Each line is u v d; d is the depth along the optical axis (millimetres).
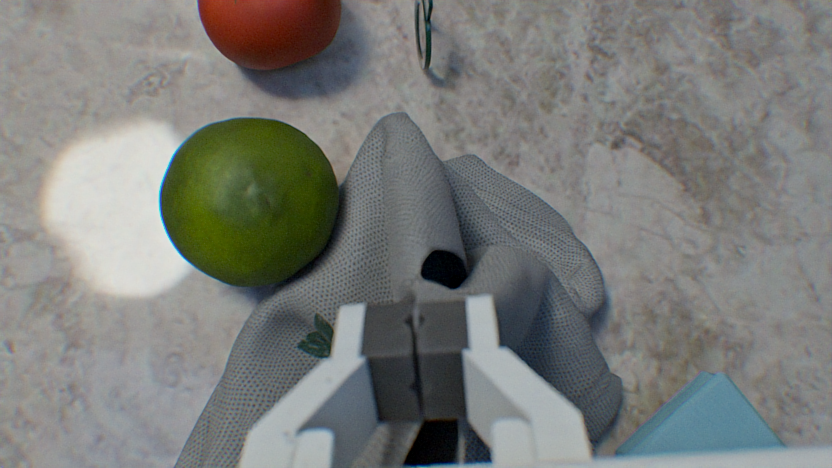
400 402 125
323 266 270
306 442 101
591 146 335
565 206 327
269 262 251
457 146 329
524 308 221
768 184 339
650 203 331
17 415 285
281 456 100
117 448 286
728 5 360
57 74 318
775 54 356
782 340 322
